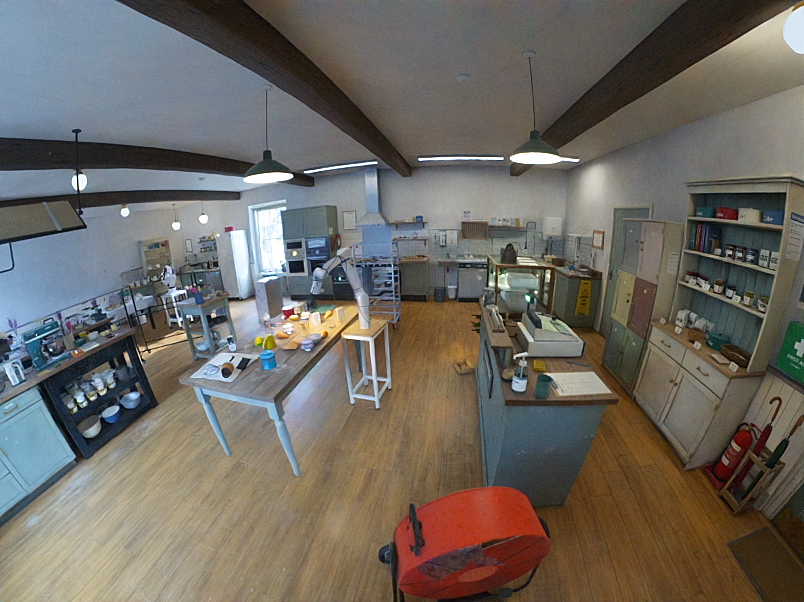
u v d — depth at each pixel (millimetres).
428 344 4012
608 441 1938
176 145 2326
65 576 600
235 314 5728
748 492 876
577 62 1303
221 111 1885
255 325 4995
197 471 1742
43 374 1206
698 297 1832
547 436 1298
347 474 1878
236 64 1253
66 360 1471
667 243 1890
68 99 768
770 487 806
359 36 1217
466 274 5688
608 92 1391
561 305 4500
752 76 643
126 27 556
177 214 6955
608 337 2956
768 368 1027
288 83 1382
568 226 5324
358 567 1206
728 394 1174
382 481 1820
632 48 954
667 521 1118
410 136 3475
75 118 979
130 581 781
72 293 3912
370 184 5681
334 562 1227
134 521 1165
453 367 3361
